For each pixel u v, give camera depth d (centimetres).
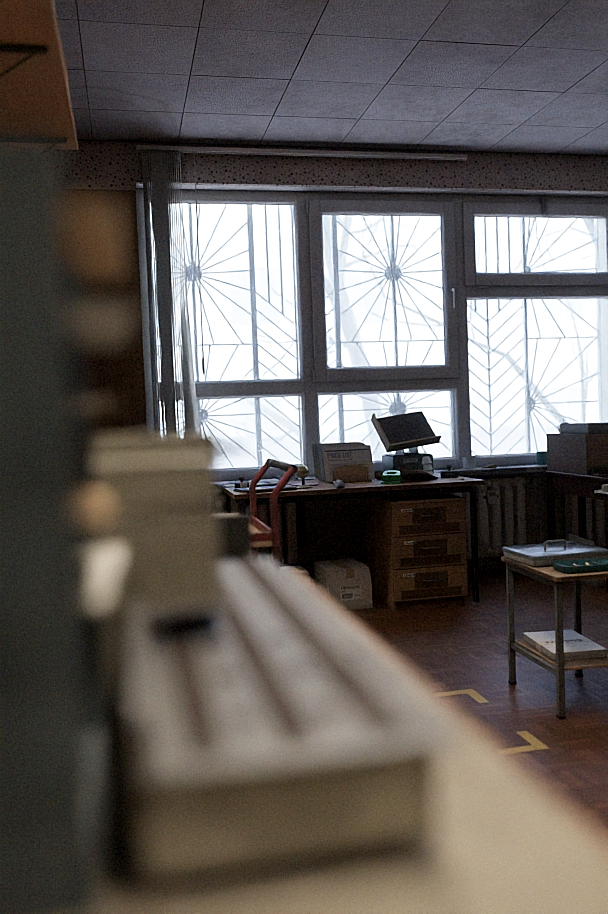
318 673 61.4
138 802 45.7
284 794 47.3
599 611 449.4
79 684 44.2
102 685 69.8
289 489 450.9
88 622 69.4
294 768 47.3
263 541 257.9
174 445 76.8
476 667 360.6
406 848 50.9
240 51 383.5
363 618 453.9
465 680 343.9
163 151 498.5
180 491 74.3
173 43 372.4
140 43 371.2
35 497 43.4
